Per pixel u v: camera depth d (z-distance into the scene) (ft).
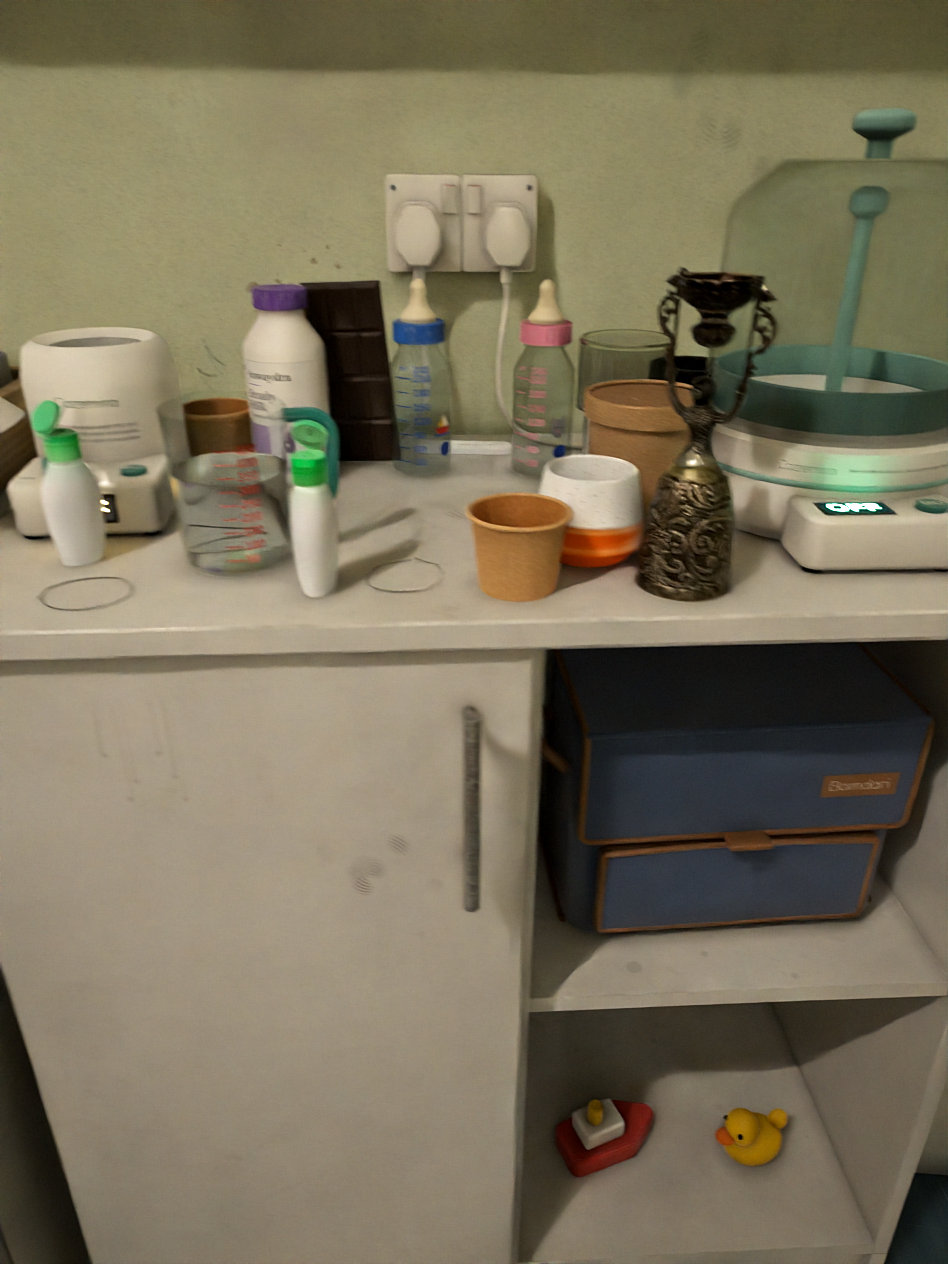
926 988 2.845
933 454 2.261
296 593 2.134
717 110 2.968
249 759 2.187
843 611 2.063
